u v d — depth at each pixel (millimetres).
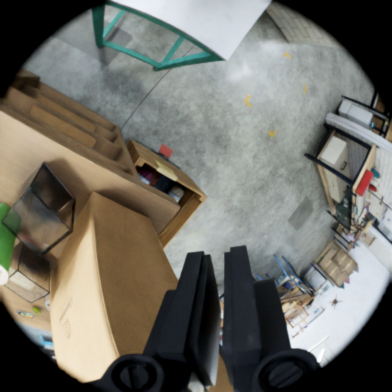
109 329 112
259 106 1345
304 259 4014
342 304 3681
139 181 319
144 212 329
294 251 3281
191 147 1317
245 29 361
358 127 1383
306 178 2141
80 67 745
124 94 952
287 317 3141
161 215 347
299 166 1948
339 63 1382
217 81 1119
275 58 1144
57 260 300
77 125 529
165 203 337
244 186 1729
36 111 406
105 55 769
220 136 1360
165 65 738
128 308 152
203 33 342
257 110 1358
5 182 188
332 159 1614
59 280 252
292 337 4246
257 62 1124
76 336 145
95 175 259
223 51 387
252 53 1069
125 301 157
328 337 3151
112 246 213
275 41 1050
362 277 3563
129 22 692
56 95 702
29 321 350
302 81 1356
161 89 1022
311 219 2876
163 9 271
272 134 1545
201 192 1032
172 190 1023
